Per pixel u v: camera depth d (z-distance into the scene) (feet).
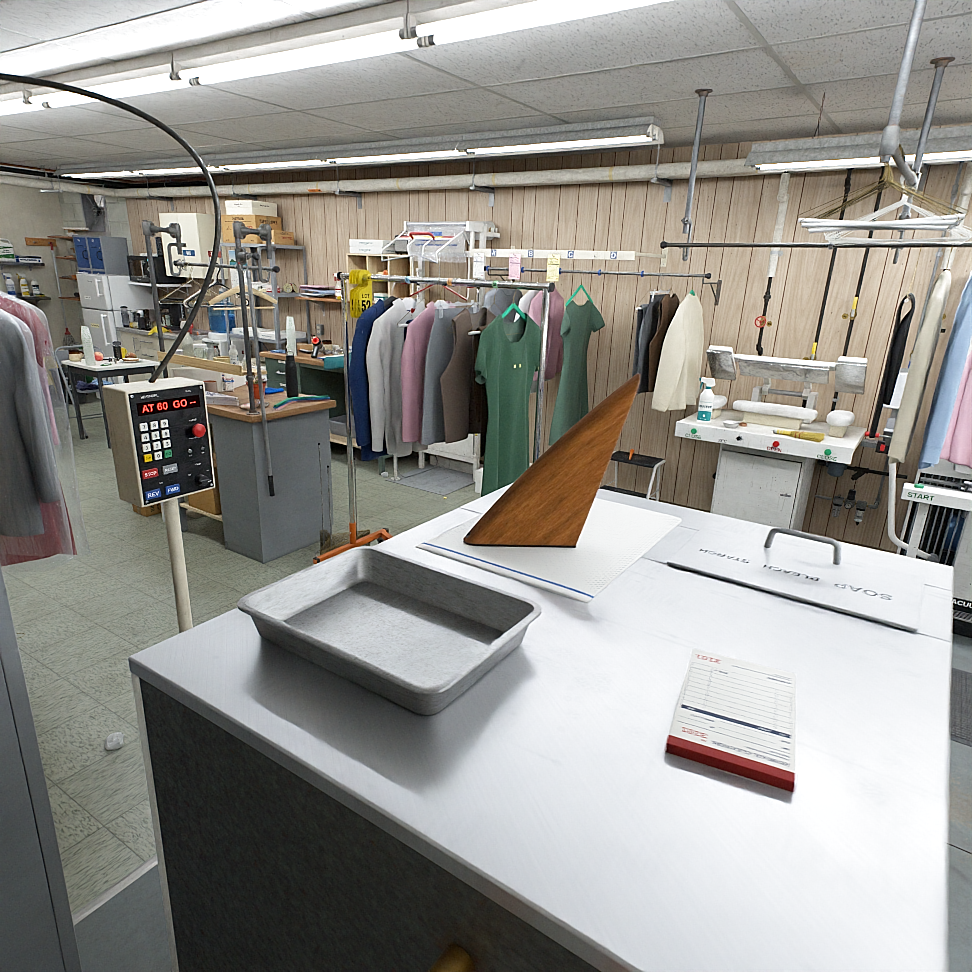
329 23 7.336
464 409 10.018
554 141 12.163
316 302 20.887
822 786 1.918
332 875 2.000
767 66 8.612
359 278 10.824
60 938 2.853
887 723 2.200
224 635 2.561
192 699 2.214
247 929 2.410
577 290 14.760
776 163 9.899
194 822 2.447
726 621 2.792
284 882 2.176
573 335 14.961
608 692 2.295
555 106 10.950
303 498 13.434
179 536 6.871
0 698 2.441
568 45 7.953
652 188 14.670
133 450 6.161
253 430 12.096
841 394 13.602
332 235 20.219
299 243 21.074
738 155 13.591
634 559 3.345
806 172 13.017
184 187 22.277
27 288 27.430
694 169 10.045
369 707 2.175
